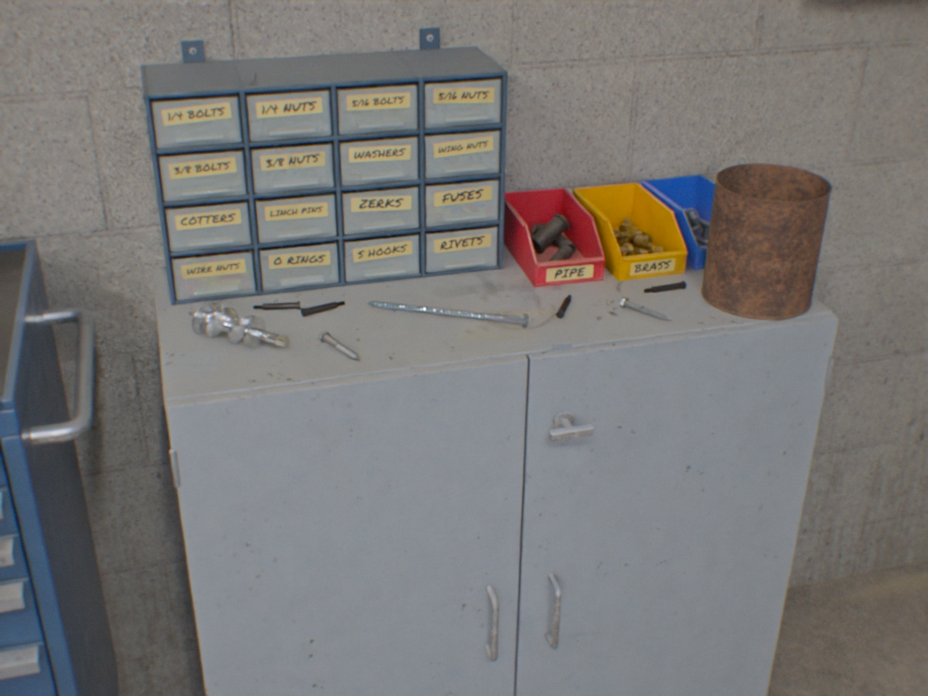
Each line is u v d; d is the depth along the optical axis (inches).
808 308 60.10
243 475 53.60
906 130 75.11
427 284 62.53
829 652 86.75
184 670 79.34
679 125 70.09
